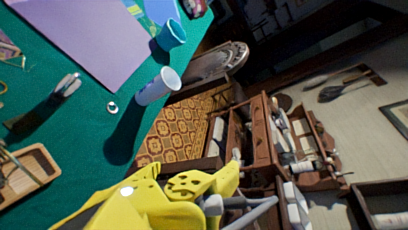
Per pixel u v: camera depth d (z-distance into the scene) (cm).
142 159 123.5
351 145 138.2
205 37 329.8
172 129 160.8
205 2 108.4
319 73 216.1
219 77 62.2
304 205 124.4
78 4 40.1
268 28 393.1
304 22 316.2
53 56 32.3
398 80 150.1
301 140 163.8
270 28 392.4
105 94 38.1
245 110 212.3
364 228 102.2
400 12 200.5
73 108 31.8
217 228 10.3
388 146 123.1
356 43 199.3
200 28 104.6
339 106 168.1
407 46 166.2
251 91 269.6
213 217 10.0
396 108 135.0
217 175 12.4
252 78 414.7
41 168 25.0
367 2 254.8
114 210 5.4
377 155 123.5
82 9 40.5
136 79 47.2
